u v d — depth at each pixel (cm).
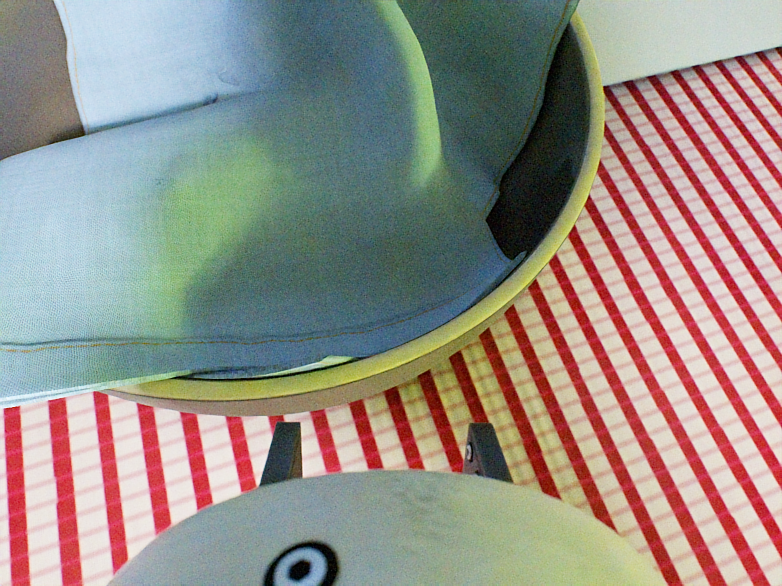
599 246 22.8
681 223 23.6
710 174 24.9
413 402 19.3
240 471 17.8
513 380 20.0
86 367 11.7
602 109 16.8
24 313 12.6
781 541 18.3
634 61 28.1
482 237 17.9
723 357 21.1
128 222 14.9
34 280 13.3
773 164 25.5
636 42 28.7
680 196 24.3
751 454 19.5
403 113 16.5
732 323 21.8
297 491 5.4
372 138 17.2
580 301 21.6
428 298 16.8
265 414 14.5
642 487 18.7
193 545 5.0
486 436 8.5
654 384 20.4
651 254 22.8
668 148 25.4
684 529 18.2
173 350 13.0
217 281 15.3
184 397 12.0
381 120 17.1
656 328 21.4
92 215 14.7
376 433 18.7
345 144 17.2
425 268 17.2
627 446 19.3
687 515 18.5
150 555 5.3
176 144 16.5
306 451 18.3
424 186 16.3
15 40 20.0
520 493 5.7
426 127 16.4
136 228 14.9
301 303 16.2
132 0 22.2
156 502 17.2
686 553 17.9
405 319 16.1
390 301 16.8
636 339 21.1
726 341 21.4
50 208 14.7
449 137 20.5
